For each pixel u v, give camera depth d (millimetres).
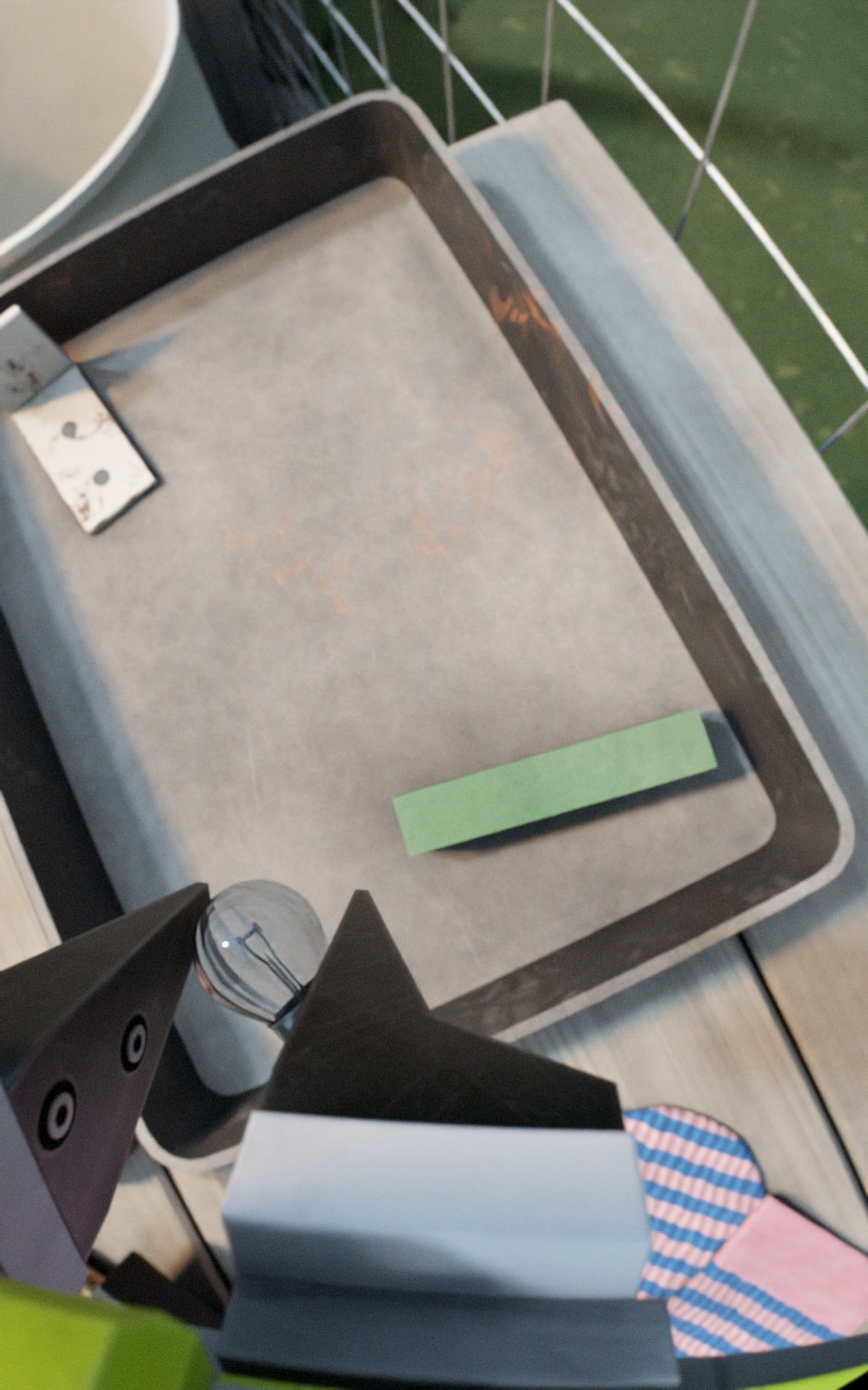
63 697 337
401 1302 58
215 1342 58
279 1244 58
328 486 336
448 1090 72
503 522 325
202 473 343
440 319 340
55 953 100
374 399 338
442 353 337
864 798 300
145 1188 311
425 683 320
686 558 275
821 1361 52
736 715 293
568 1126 68
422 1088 73
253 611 332
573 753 286
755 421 323
